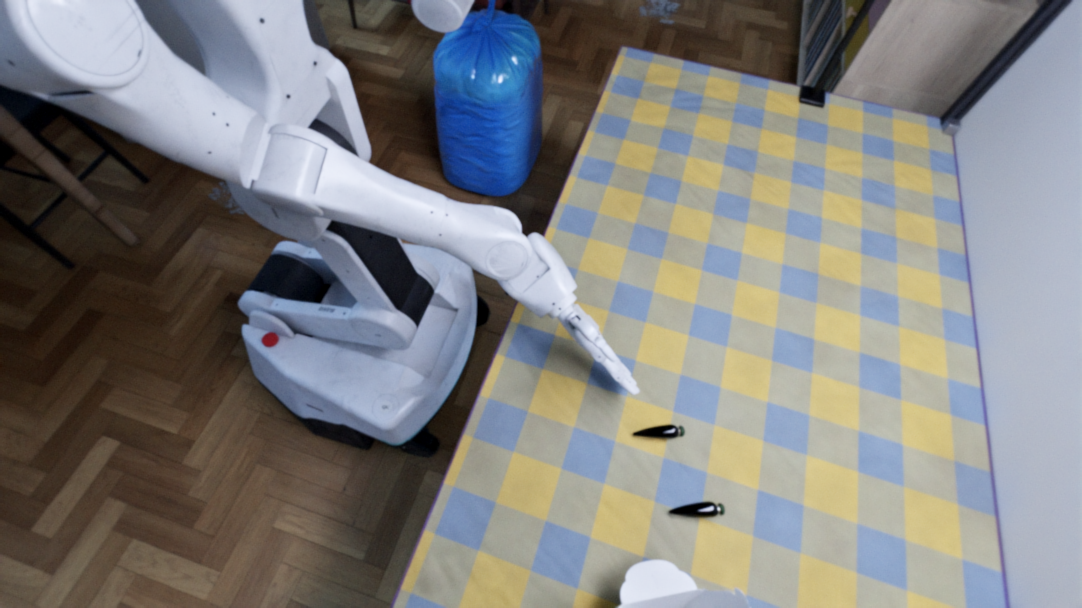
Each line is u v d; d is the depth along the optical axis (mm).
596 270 1010
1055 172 894
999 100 1105
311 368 1268
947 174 1168
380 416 1212
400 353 1379
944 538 781
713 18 2716
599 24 2662
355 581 1368
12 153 1576
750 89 1300
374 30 2584
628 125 1221
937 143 1219
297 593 1351
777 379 905
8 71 394
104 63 401
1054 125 929
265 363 1327
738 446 843
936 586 748
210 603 1334
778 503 800
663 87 1295
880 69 1644
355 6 2683
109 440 1535
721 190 1125
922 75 1621
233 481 1487
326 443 1548
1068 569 673
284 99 679
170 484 1478
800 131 1227
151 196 2009
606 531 773
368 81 2387
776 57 2561
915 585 748
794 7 2788
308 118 749
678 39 2615
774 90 1301
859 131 1232
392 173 2103
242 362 1671
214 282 1820
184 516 1437
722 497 802
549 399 875
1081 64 910
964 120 1211
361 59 2466
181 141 507
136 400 1599
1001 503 801
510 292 813
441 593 727
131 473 1490
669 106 1259
